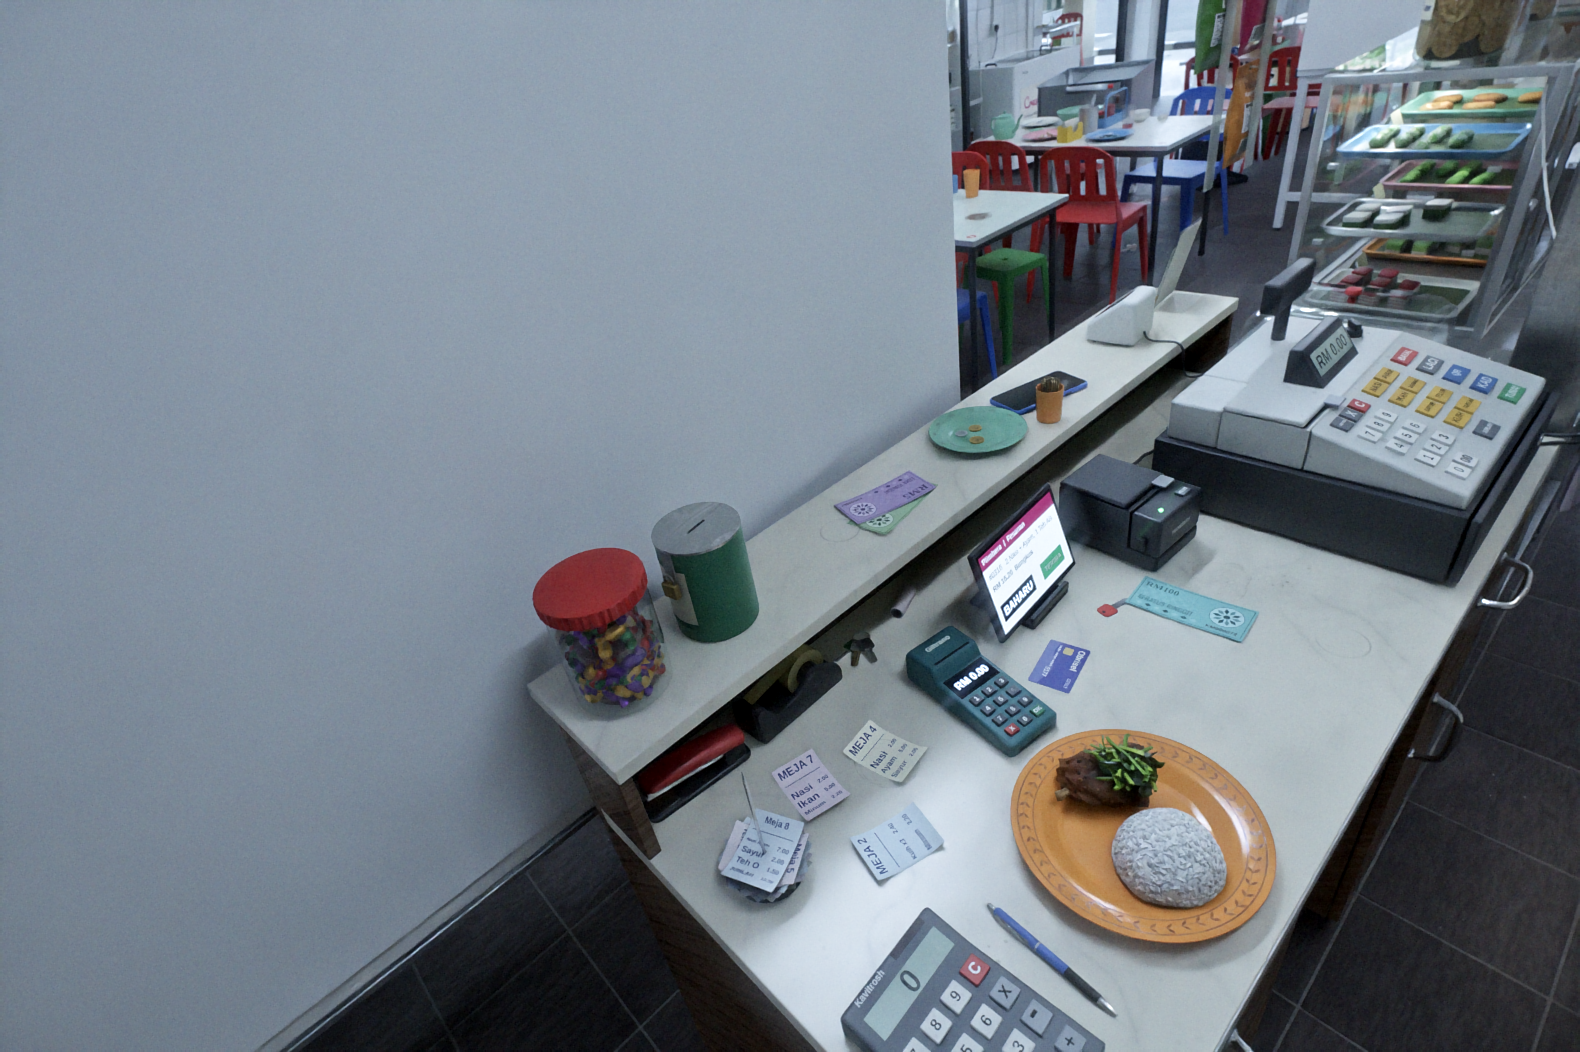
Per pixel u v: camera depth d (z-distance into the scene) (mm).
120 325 619
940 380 1369
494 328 818
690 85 878
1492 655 2067
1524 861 1638
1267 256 4574
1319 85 5438
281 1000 900
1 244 562
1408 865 1668
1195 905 755
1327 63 4314
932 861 853
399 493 807
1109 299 4258
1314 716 925
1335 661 985
